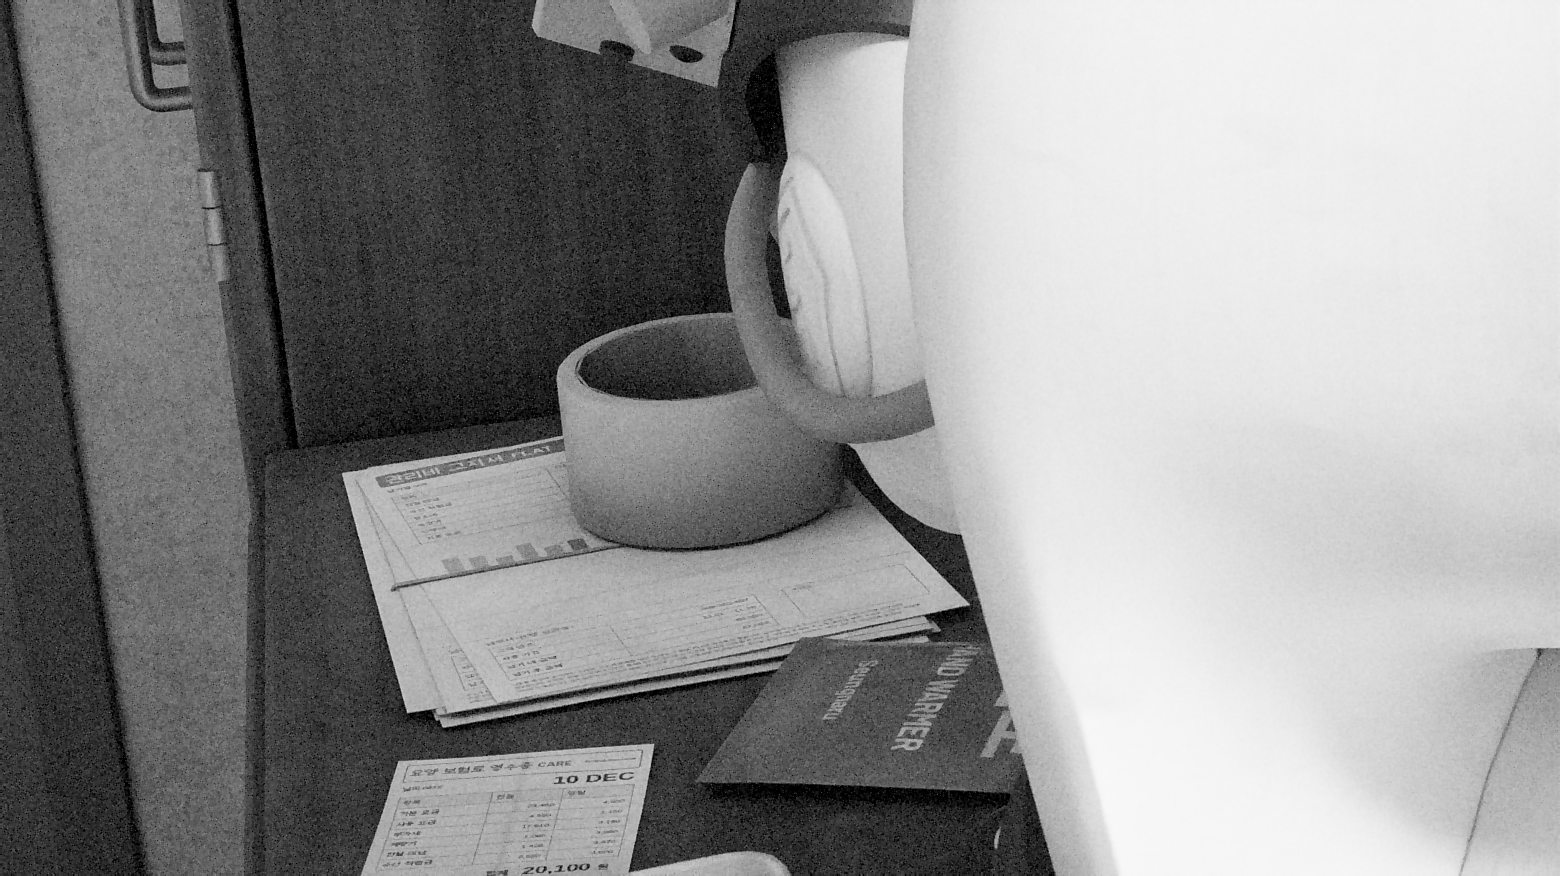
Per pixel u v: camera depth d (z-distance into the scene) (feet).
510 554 4.701
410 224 5.070
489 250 5.086
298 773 4.249
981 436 1.229
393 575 4.690
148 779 7.472
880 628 4.400
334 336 5.099
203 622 7.406
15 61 7.109
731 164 5.081
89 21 7.118
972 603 4.464
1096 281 1.177
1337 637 1.245
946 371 1.231
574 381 4.713
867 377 1.901
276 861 4.067
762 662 4.368
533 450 4.986
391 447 5.085
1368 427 1.150
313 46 5.006
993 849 3.769
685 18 2.252
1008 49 1.186
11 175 7.155
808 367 1.985
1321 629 1.240
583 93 5.045
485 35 5.018
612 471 4.658
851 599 4.477
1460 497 1.150
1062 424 1.207
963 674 4.191
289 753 4.296
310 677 4.469
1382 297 1.129
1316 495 1.179
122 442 7.311
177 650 7.415
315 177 5.046
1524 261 1.103
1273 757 1.294
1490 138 1.103
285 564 4.772
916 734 4.082
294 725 4.359
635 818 4.068
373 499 4.897
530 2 5.012
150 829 7.497
